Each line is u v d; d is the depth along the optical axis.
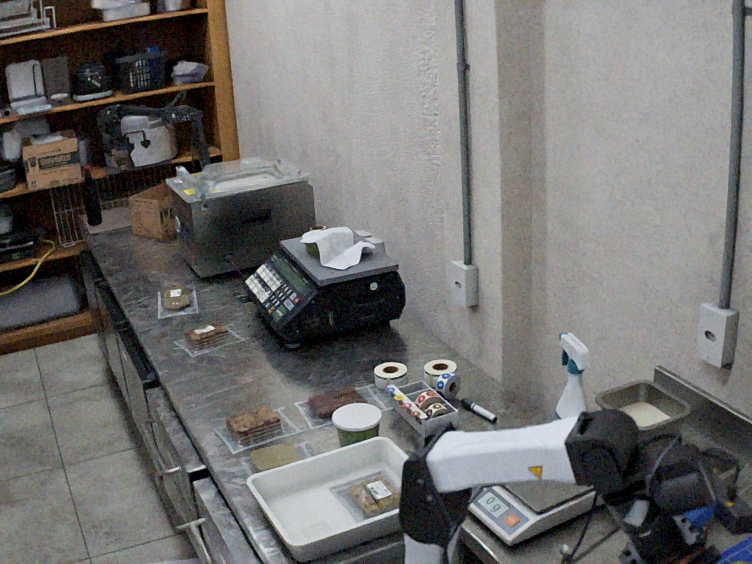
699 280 1.733
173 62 4.632
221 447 2.170
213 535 2.026
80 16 4.450
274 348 2.693
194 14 4.573
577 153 2.026
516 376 2.413
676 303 1.815
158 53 4.284
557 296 2.235
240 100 4.429
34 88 4.195
